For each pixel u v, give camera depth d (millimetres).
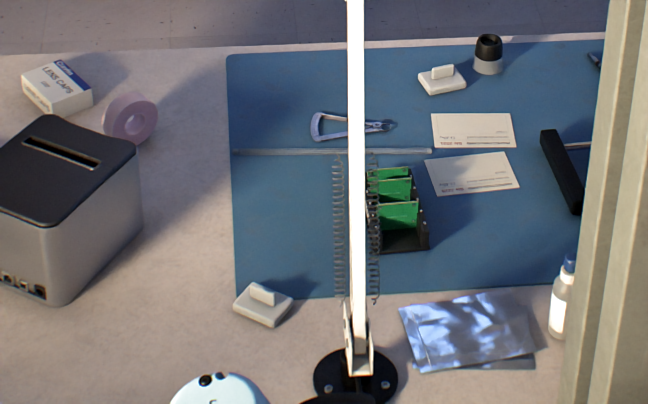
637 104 1130
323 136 1904
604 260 1291
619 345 1223
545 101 1994
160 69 2031
